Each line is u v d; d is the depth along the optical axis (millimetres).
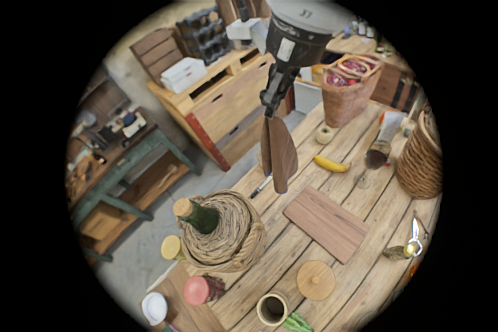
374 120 758
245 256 401
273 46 178
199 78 1231
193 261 412
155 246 1668
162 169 1972
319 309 453
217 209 410
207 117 1400
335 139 760
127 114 1251
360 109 749
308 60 180
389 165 625
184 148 2341
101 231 1587
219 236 393
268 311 463
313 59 181
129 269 1595
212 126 1483
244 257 401
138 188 1917
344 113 695
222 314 509
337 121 744
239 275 566
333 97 631
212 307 528
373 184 606
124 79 1430
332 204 602
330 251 524
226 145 1728
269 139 363
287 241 587
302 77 1681
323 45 167
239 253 363
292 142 395
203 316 584
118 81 1400
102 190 1298
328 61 1478
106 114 1446
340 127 789
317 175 690
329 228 562
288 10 130
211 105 1364
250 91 1563
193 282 470
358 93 612
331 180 662
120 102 1486
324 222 577
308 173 706
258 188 712
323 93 682
